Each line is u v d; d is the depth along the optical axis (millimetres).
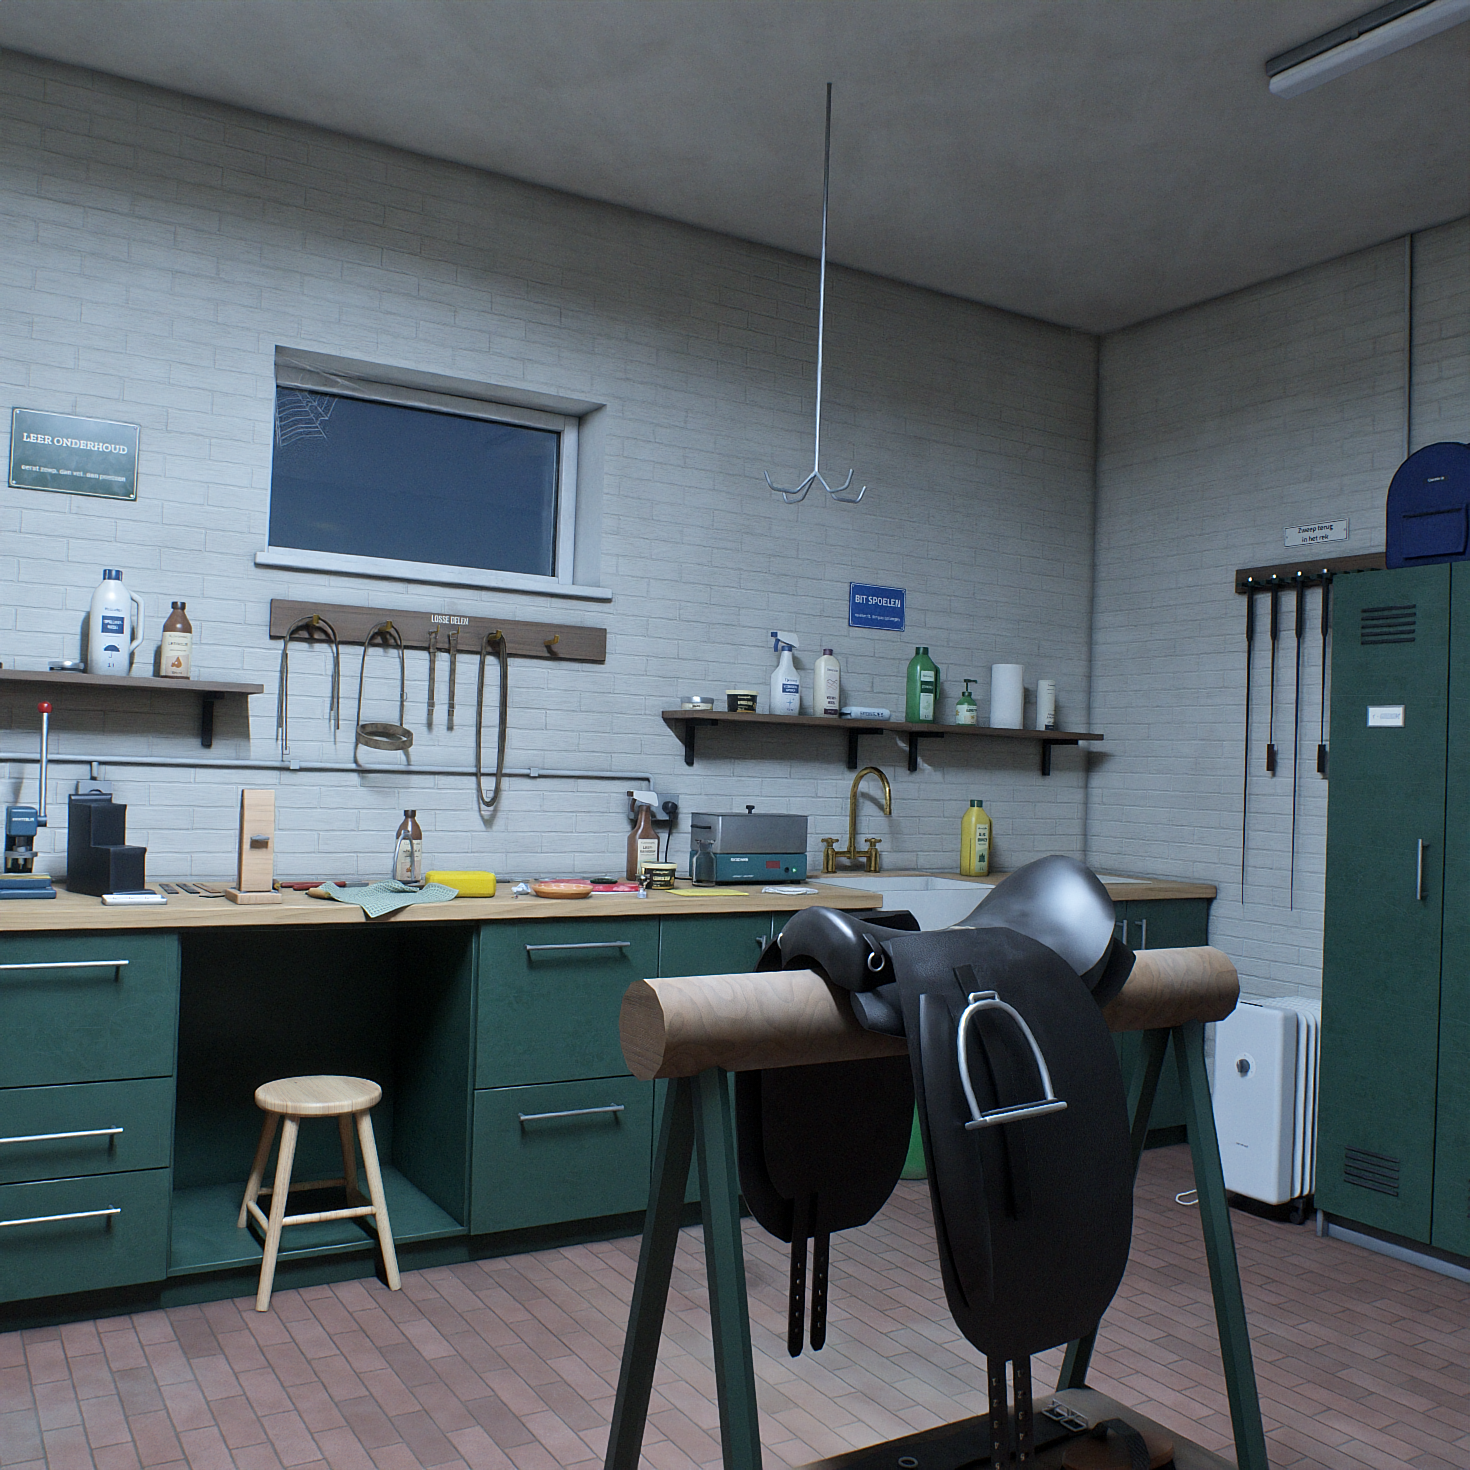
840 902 3881
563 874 4126
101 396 3458
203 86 3517
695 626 4362
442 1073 3508
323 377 3945
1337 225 4140
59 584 3409
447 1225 3354
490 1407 2617
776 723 4415
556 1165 3450
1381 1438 2592
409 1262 3301
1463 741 3465
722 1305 1557
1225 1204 1993
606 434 4199
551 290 4104
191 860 3574
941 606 4885
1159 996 1988
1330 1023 3756
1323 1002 3778
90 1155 2889
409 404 4081
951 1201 1561
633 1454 1763
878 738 4739
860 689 4699
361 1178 3698
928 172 3900
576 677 4148
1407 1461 2503
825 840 4550
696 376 4364
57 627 3407
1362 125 3497
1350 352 4354
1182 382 4939
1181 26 3073
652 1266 1708
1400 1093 3568
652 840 4112
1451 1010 3460
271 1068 3666
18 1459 2335
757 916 3761
